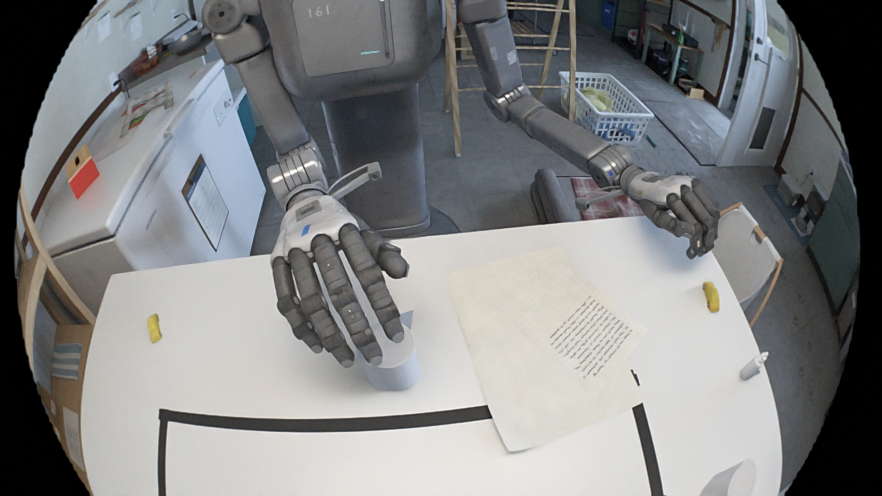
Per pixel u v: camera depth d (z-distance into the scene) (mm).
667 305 544
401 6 597
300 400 474
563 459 410
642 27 3182
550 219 1605
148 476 362
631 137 2155
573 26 1764
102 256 746
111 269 789
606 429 429
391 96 980
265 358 515
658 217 555
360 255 378
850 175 777
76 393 673
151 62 1458
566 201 1739
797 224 1694
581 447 417
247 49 652
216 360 510
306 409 466
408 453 428
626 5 3363
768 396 402
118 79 1306
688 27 2755
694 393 441
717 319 516
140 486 344
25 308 429
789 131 1821
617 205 1652
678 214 522
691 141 2297
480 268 611
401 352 436
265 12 565
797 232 1689
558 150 863
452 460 420
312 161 533
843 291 1031
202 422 441
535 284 585
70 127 935
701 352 482
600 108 2294
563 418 445
